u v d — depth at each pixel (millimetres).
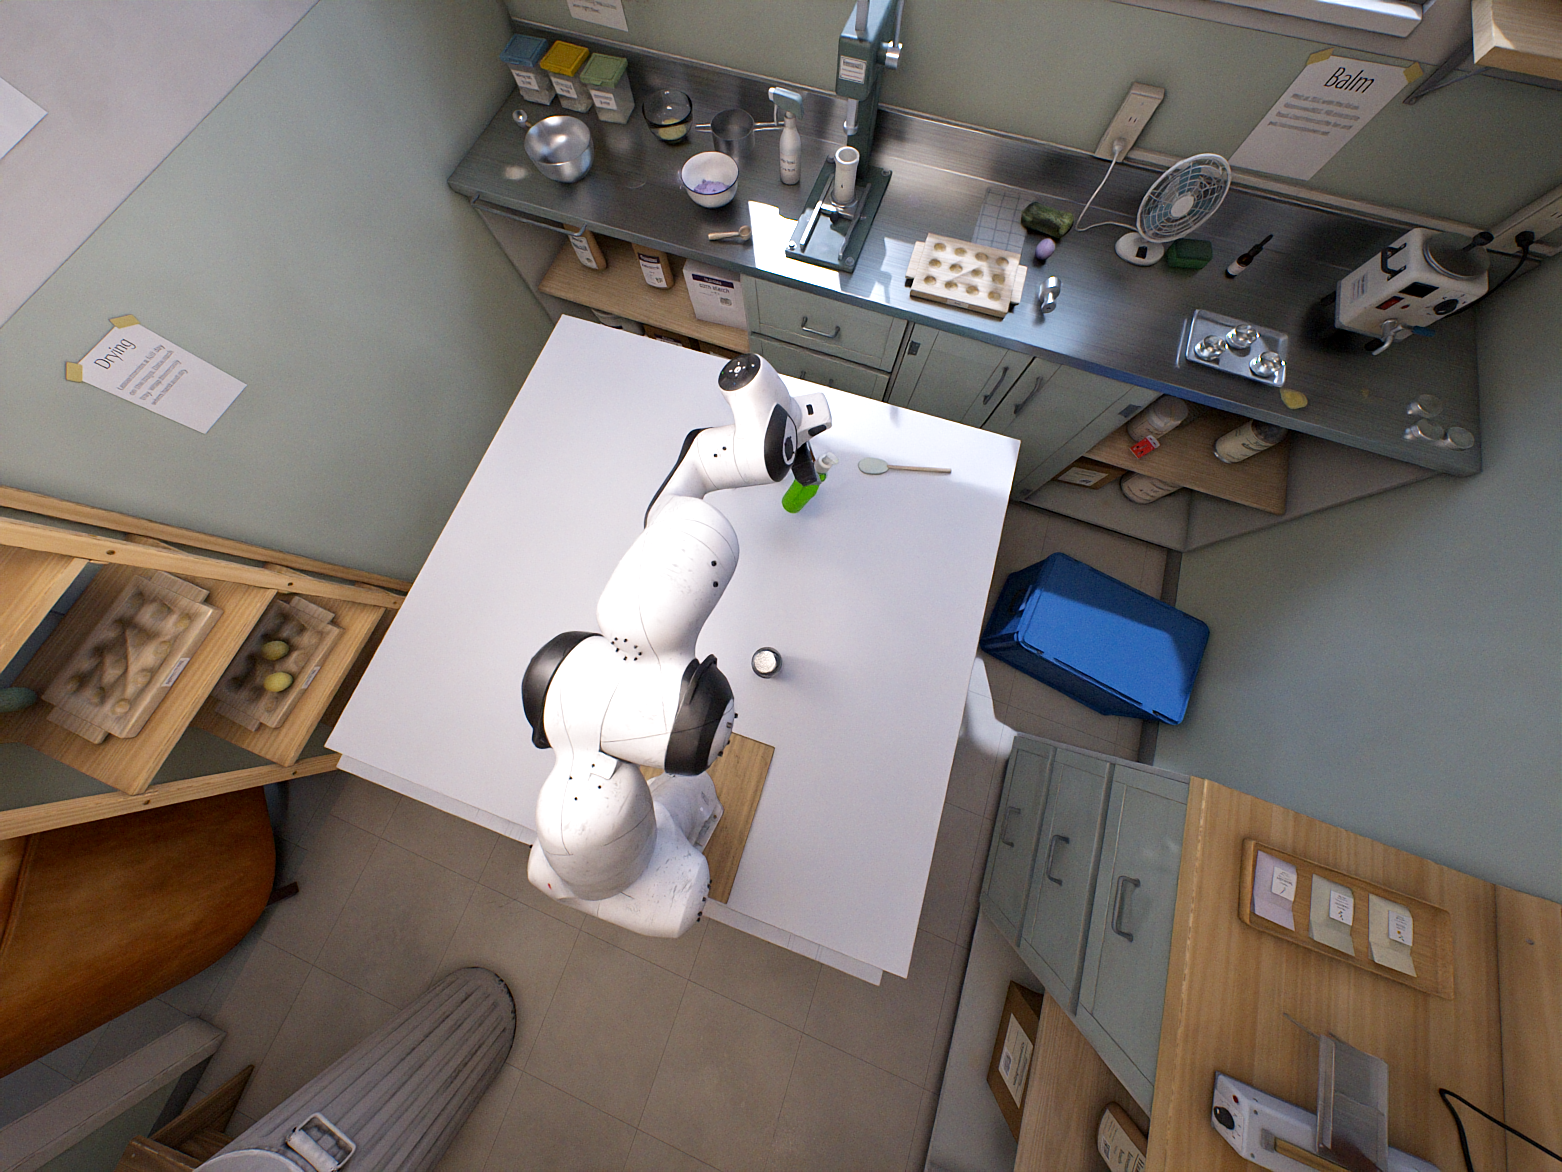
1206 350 1037
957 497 1068
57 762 912
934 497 1068
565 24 1237
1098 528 1856
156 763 784
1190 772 1408
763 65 1168
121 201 772
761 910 852
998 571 1814
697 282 1423
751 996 1454
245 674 1034
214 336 926
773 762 920
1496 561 913
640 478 1091
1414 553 1047
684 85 1258
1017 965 1378
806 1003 1448
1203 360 1057
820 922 846
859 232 1157
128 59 735
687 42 1179
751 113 1264
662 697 371
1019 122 1095
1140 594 1456
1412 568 1041
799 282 1144
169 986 1275
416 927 1516
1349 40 828
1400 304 949
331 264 1068
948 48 1020
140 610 831
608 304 1607
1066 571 1484
